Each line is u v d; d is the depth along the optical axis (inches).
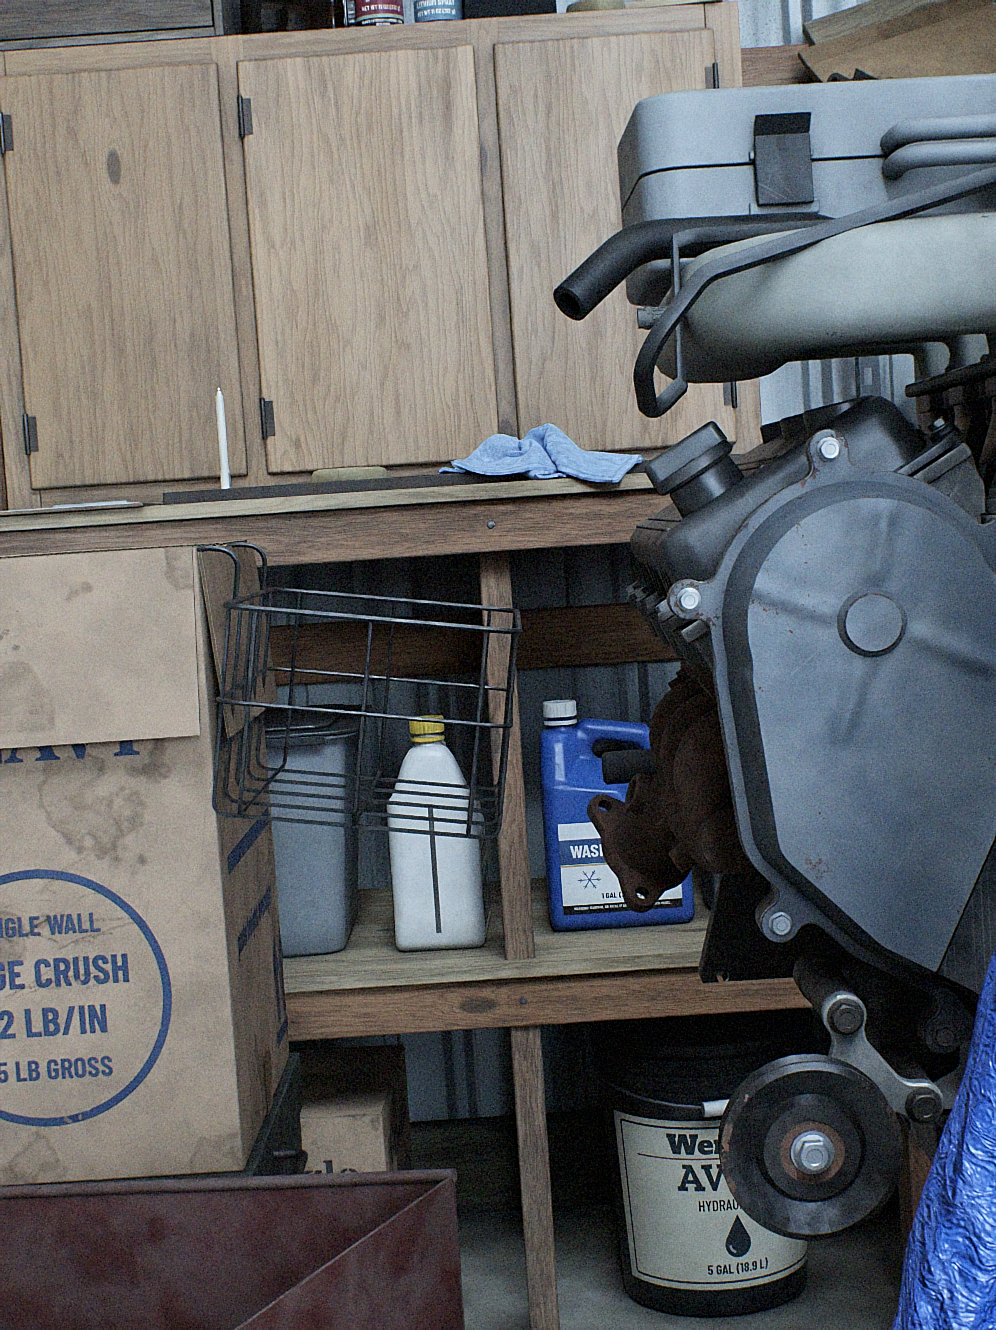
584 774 107.18
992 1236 37.10
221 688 75.34
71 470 109.99
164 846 77.65
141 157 108.78
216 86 108.52
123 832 77.63
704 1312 107.54
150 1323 62.09
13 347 109.99
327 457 109.91
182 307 109.35
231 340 109.47
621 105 108.53
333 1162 104.93
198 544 86.28
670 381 109.58
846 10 120.16
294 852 104.65
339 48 108.82
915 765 44.31
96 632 76.35
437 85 108.47
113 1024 78.14
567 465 97.94
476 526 98.46
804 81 120.40
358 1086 109.74
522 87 108.47
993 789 44.34
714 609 45.59
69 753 77.41
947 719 44.24
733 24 108.67
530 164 108.76
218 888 77.80
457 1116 127.24
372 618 73.93
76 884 77.77
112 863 77.71
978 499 47.70
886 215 45.07
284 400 109.70
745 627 44.18
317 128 108.65
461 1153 125.12
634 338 109.42
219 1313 61.19
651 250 50.20
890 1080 44.87
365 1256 53.40
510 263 109.15
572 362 109.52
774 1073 43.70
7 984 78.07
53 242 109.11
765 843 45.28
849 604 43.89
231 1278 60.93
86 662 76.20
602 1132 125.01
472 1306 111.32
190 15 108.51
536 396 109.65
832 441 45.08
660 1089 106.56
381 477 104.41
